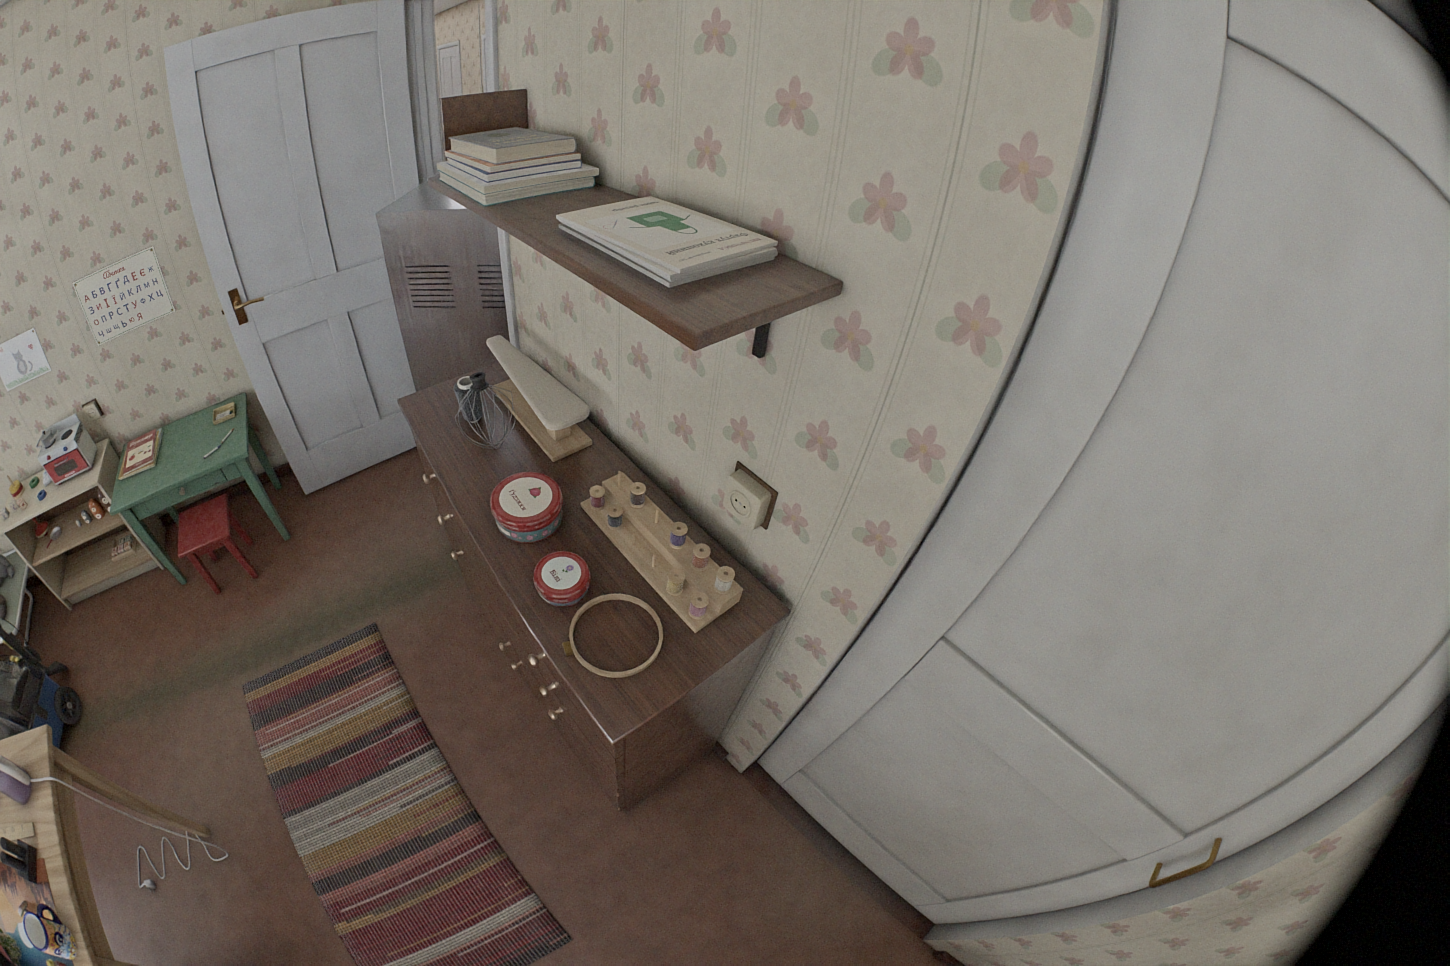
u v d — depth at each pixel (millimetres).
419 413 1195
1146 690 374
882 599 729
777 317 493
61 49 713
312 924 749
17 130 719
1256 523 252
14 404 1093
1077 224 357
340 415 2108
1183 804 291
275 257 1606
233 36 1083
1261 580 244
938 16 334
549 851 1098
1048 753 503
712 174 646
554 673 837
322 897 833
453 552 1327
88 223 1133
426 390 1272
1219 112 200
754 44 506
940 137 391
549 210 716
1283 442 220
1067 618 474
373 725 1346
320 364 1937
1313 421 187
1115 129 289
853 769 955
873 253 502
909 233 458
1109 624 422
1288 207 171
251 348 1680
